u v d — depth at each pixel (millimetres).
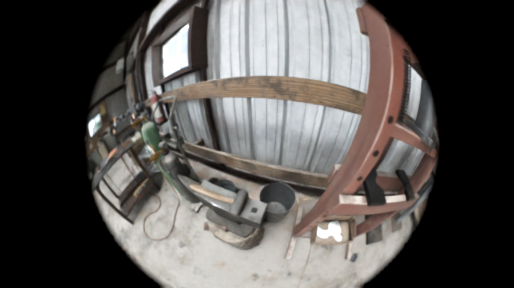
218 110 1064
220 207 394
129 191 737
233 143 1237
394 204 188
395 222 417
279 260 607
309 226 533
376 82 158
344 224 678
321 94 527
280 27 499
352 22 255
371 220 453
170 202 1021
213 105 1050
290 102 834
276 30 520
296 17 409
